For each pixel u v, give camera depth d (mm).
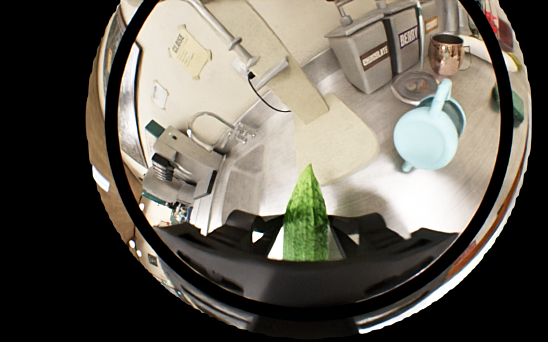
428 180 99
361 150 161
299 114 255
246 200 434
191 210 467
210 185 451
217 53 317
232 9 101
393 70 254
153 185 318
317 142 225
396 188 123
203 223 296
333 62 420
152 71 219
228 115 510
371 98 258
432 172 100
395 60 221
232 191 404
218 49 309
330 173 167
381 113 217
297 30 342
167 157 303
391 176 139
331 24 343
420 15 110
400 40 173
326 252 71
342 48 219
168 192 415
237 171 496
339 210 150
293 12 295
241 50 91
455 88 122
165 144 317
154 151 255
